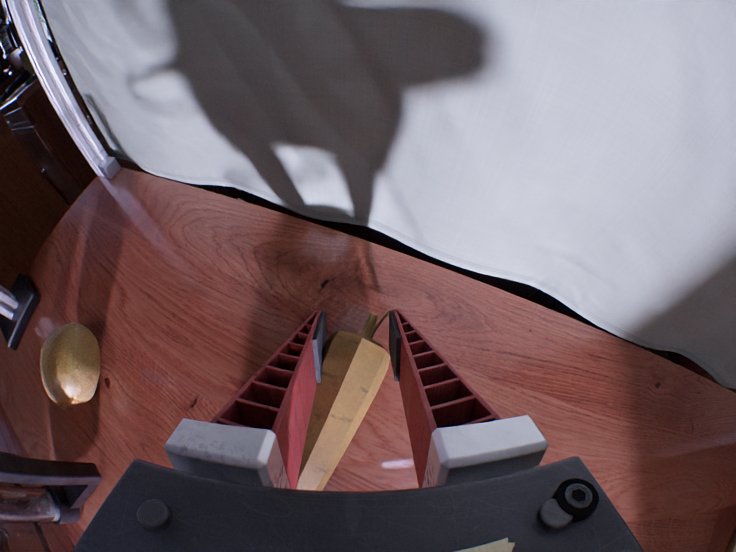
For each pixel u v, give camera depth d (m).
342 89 0.115
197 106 0.150
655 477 0.109
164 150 0.190
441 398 0.083
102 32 0.093
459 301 0.175
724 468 0.090
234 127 0.156
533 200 0.123
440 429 0.057
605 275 0.136
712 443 0.108
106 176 0.228
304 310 0.169
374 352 0.129
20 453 0.094
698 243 0.079
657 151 0.072
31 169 0.445
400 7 0.076
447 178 0.133
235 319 0.165
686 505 0.088
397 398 0.147
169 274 0.178
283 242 0.192
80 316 0.158
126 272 0.177
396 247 0.498
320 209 0.192
